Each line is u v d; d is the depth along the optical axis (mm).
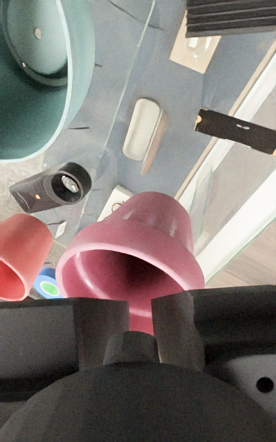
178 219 277
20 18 236
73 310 66
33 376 67
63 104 253
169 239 225
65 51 240
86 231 240
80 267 294
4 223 385
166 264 207
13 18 237
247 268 1570
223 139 257
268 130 241
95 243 216
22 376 67
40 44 243
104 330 91
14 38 247
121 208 283
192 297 64
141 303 315
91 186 320
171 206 291
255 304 64
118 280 329
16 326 66
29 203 356
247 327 59
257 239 1432
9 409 53
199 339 58
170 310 90
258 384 53
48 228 418
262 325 60
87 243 220
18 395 55
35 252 376
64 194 321
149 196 301
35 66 257
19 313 66
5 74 265
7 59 265
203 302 64
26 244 368
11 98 265
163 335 105
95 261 313
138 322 305
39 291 509
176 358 87
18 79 269
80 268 295
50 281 475
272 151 250
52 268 482
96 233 227
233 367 51
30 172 361
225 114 244
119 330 110
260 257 1495
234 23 167
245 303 64
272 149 249
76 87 172
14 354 67
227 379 51
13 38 248
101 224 237
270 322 61
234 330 59
